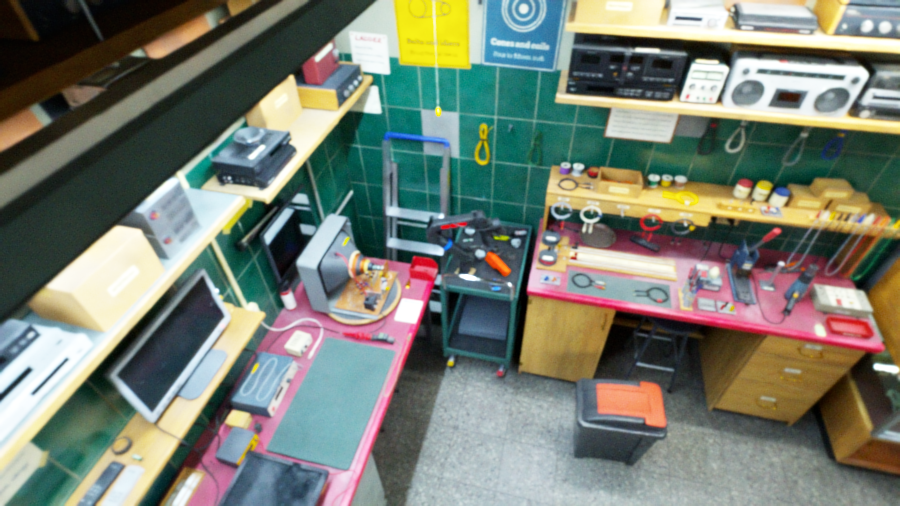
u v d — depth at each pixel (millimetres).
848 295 2298
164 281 1297
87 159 646
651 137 2342
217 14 1698
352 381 2126
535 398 2940
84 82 1110
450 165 2751
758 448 2690
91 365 1120
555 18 2084
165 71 770
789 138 2196
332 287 2305
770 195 2356
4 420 969
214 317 1750
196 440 1949
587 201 2398
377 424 1989
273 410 2003
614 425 2332
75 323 1180
